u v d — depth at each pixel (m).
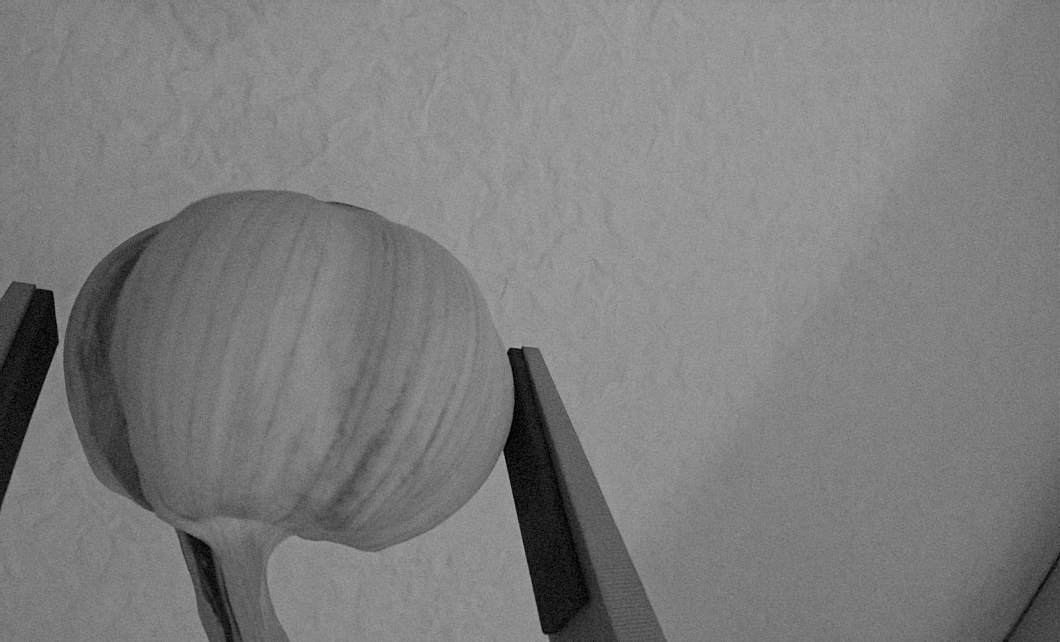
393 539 0.069
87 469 0.149
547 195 0.160
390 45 0.150
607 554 0.064
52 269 0.144
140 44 0.142
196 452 0.051
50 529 0.149
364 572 0.163
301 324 0.053
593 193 0.162
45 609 0.151
